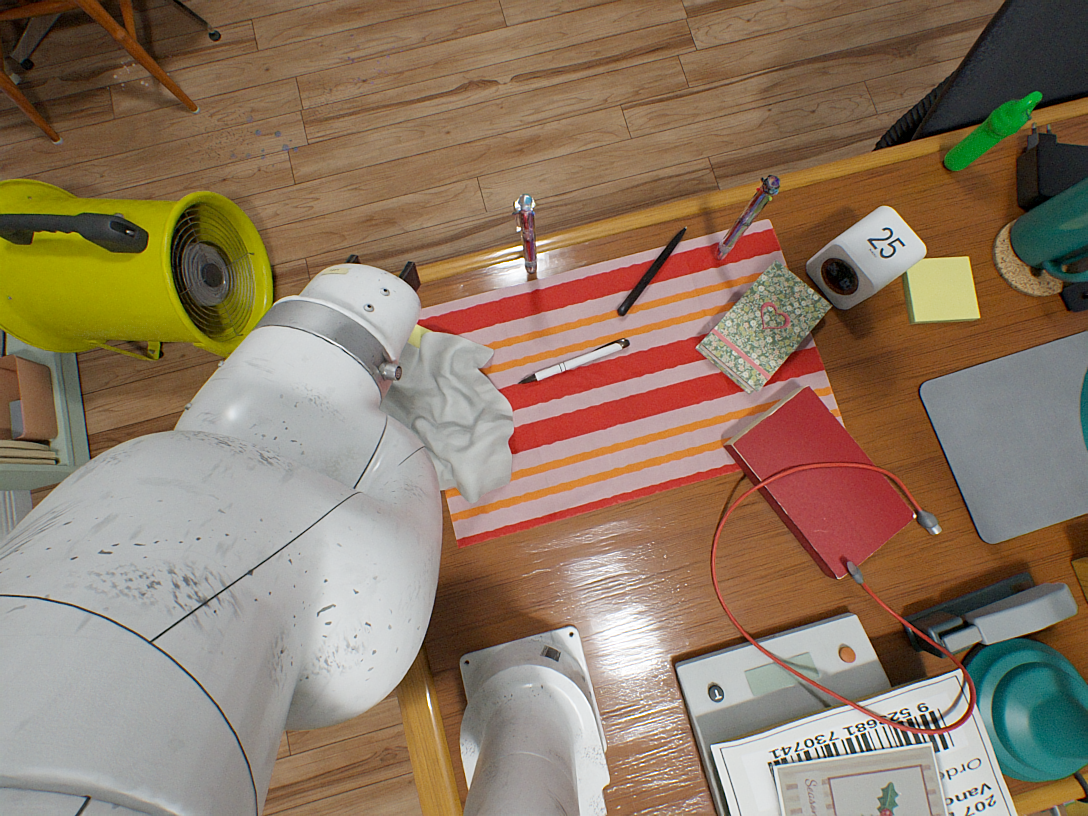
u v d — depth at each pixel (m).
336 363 0.240
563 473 0.528
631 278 0.560
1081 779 0.480
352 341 0.251
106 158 1.387
